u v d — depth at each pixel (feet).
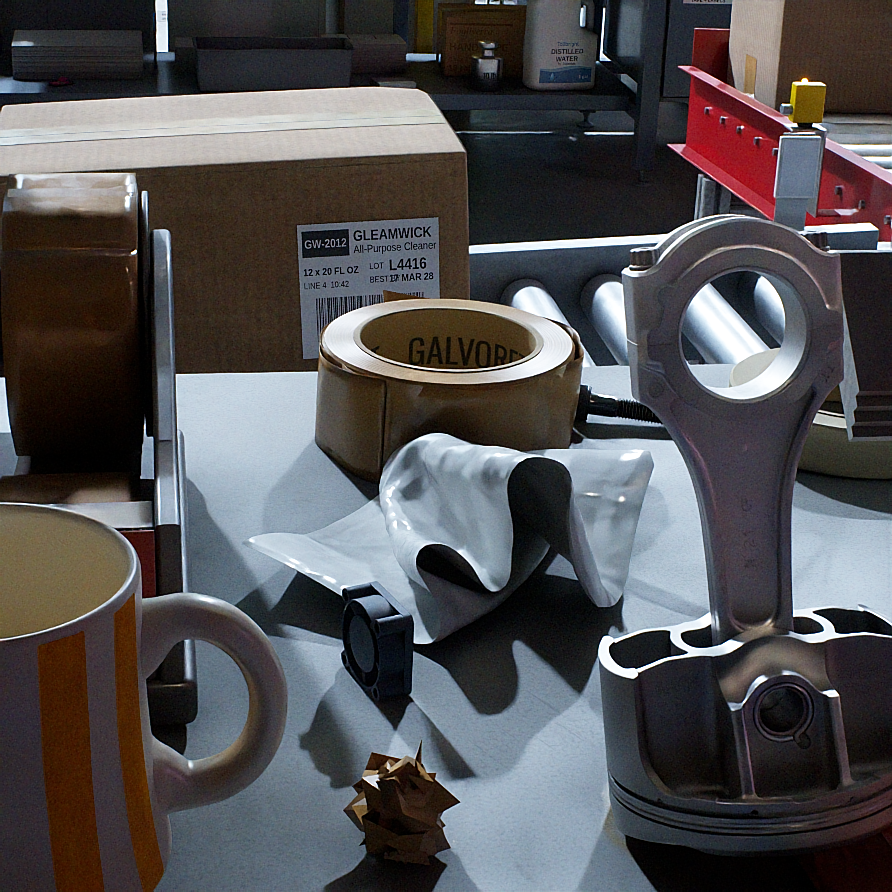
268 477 2.486
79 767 1.480
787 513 1.684
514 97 15.410
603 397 2.703
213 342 4.286
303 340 4.317
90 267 2.048
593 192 15.277
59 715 1.449
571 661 2.053
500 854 1.710
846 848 1.724
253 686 1.593
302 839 1.720
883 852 1.721
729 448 1.678
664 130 17.513
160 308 2.048
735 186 7.982
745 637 1.674
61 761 1.465
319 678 1.996
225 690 1.965
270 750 1.618
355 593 1.981
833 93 8.069
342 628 2.010
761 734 1.645
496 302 5.498
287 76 15.124
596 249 5.480
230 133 4.391
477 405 2.411
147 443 2.412
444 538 2.240
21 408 2.073
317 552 2.204
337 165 4.165
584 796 1.805
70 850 1.494
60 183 2.146
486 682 2.003
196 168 4.119
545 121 17.661
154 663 1.554
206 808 1.760
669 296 1.615
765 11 8.127
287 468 2.516
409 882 1.665
